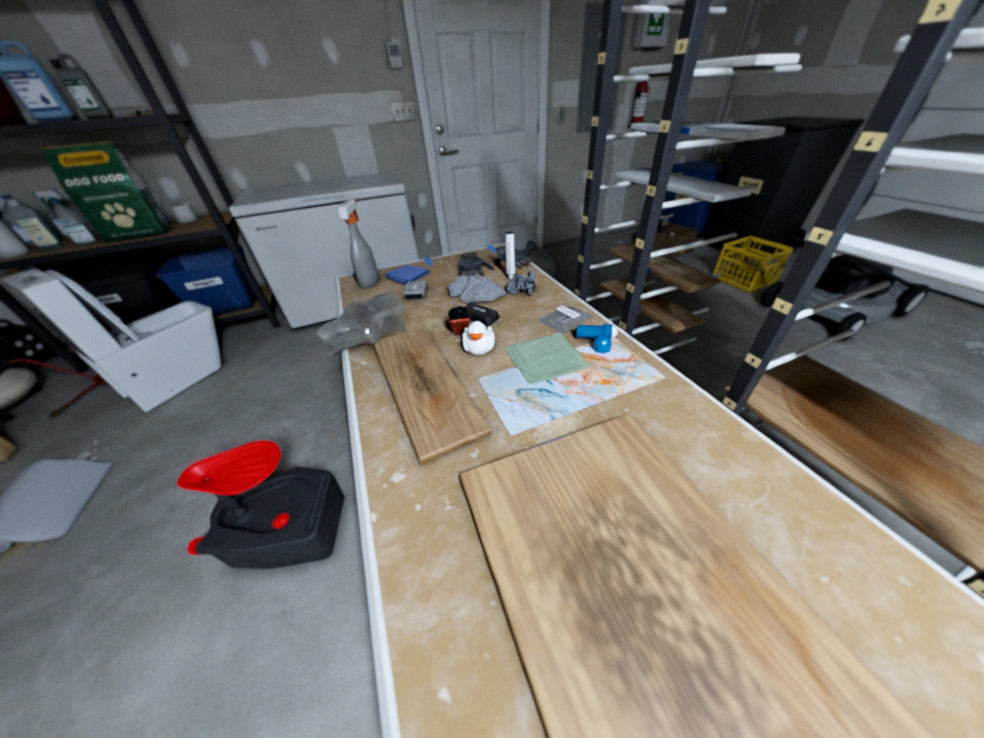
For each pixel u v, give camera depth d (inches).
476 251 58.38
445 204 115.19
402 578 19.30
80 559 49.69
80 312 61.01
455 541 20.77
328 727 35.16
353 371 34.22
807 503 21.54
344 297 47.16
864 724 13.60
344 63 86.09
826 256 25.67
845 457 31.60
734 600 17.11
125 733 35.41
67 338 62.83
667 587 17.70
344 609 43.35
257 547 43.31
